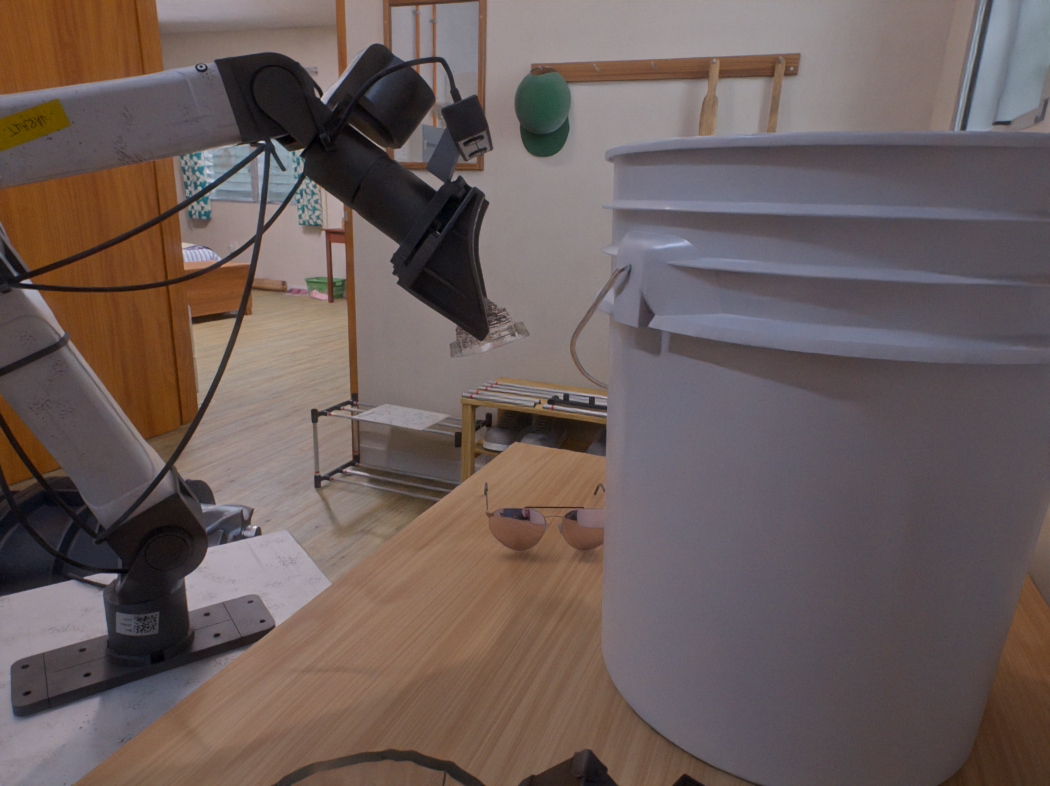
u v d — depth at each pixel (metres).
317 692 0.492
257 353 4.899
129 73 2.827
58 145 0.493
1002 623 0.408
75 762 0.515
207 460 2.920
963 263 0.318
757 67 2.061
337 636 0.555
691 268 0.368
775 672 0.399
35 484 1.762
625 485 0.455
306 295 7.817
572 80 2.258
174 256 3.185
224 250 8.278
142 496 0.519
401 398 2.809
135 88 0.505
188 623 0.638
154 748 0.439
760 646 0.399
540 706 0.486
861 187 0.316
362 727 0.461
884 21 1.940
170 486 0.587
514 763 0.436
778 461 0.365
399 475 2.836
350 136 0.583
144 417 3.095
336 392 4.002
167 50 7.884
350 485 2.720
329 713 0.472
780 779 0.418
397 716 0.472
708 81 2.077
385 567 0.660
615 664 0.499
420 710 0.478
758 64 2.058
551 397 2.250
